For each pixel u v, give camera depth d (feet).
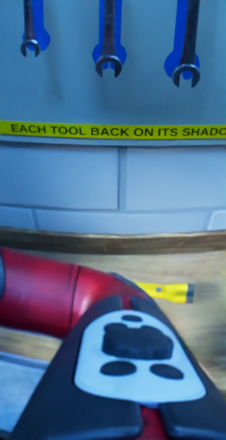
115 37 1.884
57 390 0.265
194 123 2.154
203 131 2.175
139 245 2.585
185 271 2.514
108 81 1.990
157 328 0.480
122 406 0.219
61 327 0.782
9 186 2.314
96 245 2.554
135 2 1.818
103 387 0.261
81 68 1.945
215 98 2.092
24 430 0.181
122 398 0.239
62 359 0.375
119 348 0.355
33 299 0.801
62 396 0.246
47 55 1.896
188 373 0.327
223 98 2.097
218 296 2.283
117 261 2.575
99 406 0.218
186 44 1.775
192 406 0.230
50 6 1.787
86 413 0.204
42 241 2.506
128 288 0.811
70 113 2.057
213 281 2.420
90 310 0.632
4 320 0.766
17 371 1.520
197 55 1.968
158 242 2.584
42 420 0.196
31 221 2.482
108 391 0.251
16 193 2.346
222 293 2.309
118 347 0.357
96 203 2.427
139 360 0.344
